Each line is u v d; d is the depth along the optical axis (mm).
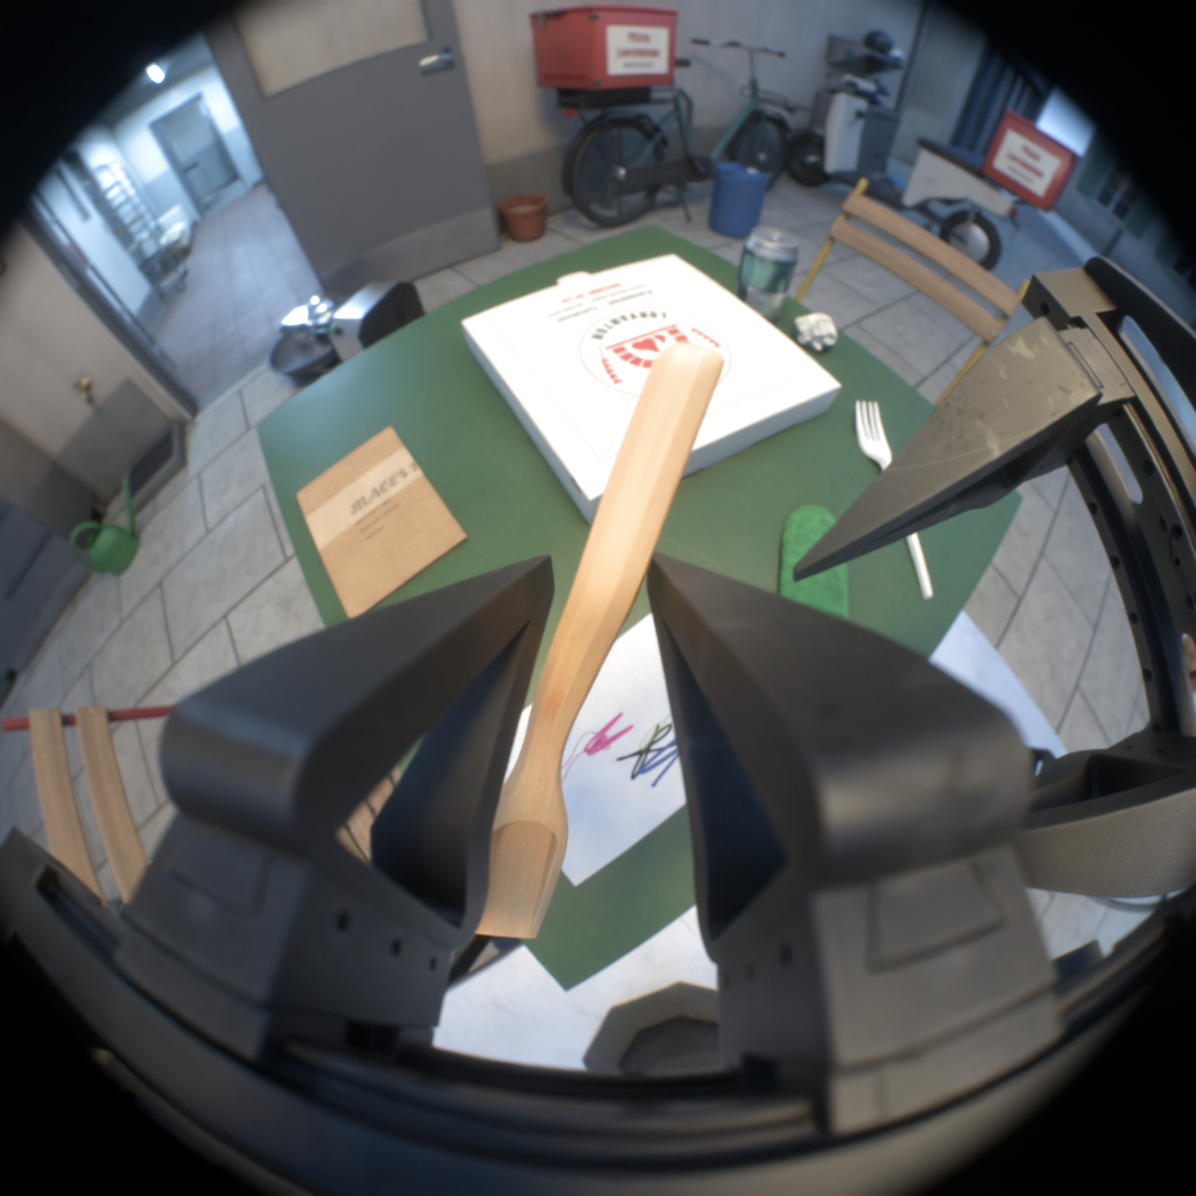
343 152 1013
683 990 345
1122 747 51
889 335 1490
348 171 1097
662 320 406
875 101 1655
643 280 438
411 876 55
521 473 387
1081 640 956
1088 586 1024
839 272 1689
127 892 235
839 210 2076
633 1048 306
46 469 945
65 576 1072
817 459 383
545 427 355
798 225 1908
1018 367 50
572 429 352
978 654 467
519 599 76
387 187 1246
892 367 1407
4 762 881
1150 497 52
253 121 699
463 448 401
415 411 425
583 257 533
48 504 930
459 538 360
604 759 297
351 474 394
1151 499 52
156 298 2133
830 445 389
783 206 2028
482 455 397
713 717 67
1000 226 2540
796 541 342
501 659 78
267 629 1103
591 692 314
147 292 1994
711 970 359
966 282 500
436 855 55
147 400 1255
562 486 379
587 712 309
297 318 1390
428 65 826
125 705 1017
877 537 78
